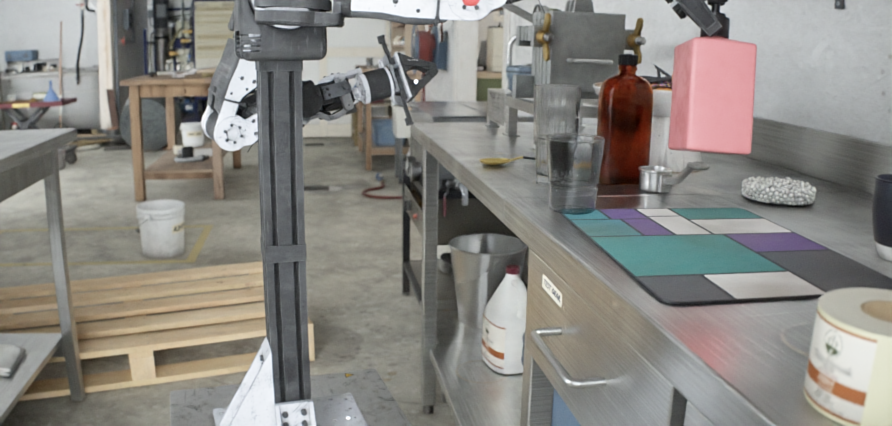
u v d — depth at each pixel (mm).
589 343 777
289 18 859
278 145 1054
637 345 644
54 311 2562
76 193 5323
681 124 830
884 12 1166
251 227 4432
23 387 1811
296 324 1130
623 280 720
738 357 538
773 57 1509
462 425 1741
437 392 2384
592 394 769
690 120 804
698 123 803
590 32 1620
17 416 2066
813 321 608
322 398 1306
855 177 1218
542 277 937
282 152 1058
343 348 2713
